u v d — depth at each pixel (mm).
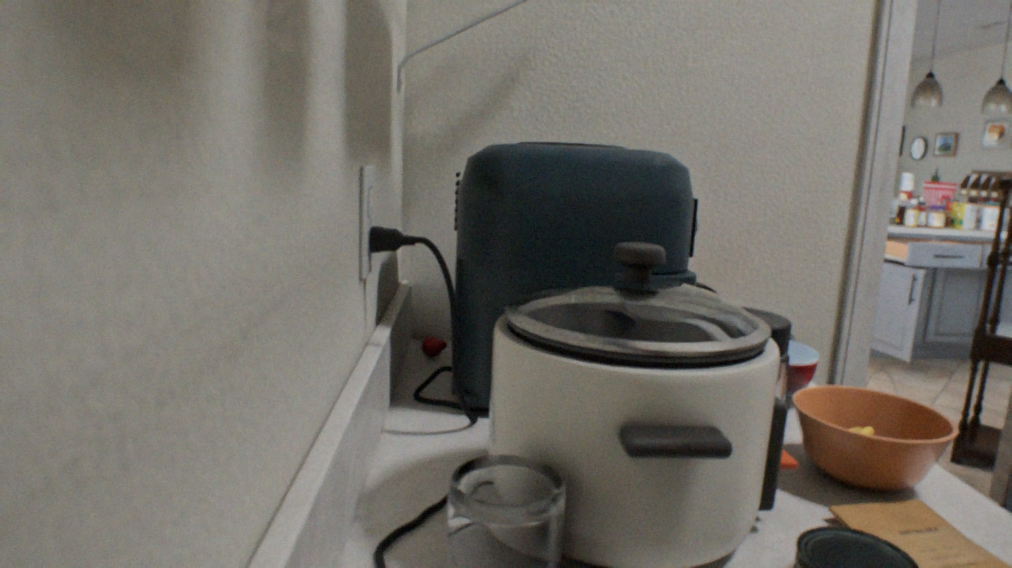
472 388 798
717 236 1116
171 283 236
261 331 347
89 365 184
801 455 719
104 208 189
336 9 503
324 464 439
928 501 622
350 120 584
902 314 3949
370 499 590
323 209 488
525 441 496
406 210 1083
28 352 156
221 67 275
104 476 193
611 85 1061
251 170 321
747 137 1087
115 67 191
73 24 169
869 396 723
